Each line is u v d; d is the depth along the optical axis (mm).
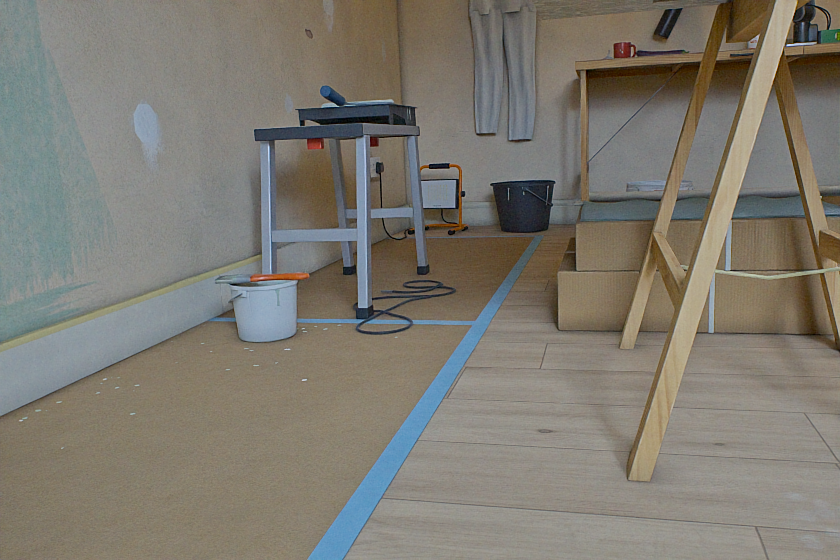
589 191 3802
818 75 3453
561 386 1329
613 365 1437
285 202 2514
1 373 1310
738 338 1582
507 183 3769
